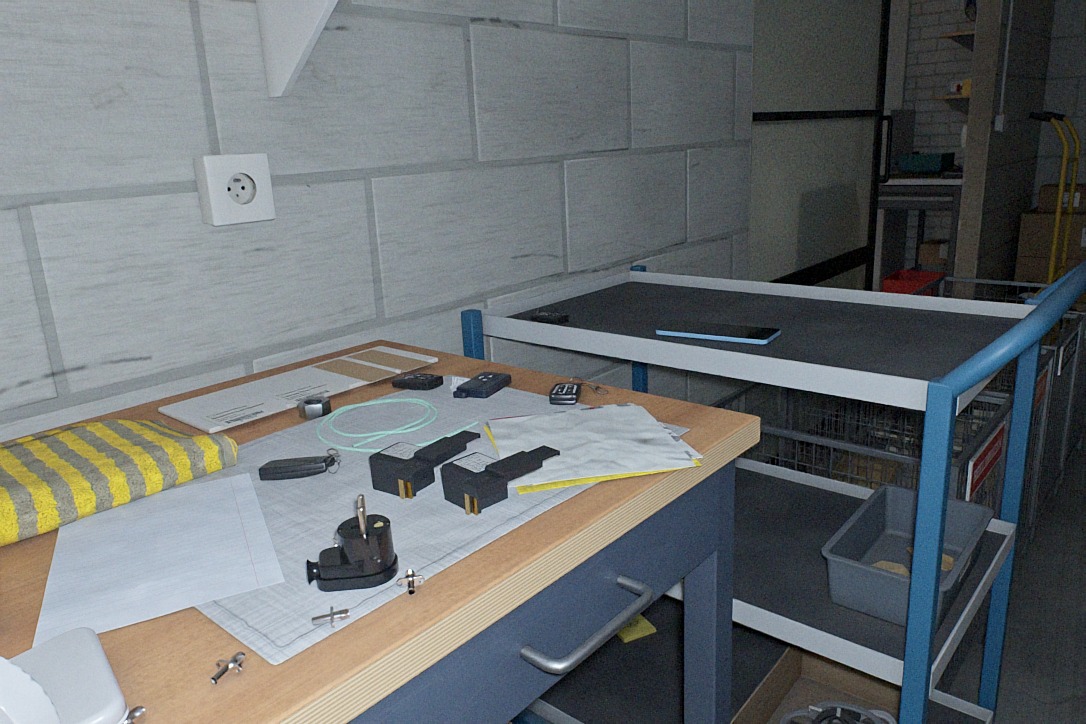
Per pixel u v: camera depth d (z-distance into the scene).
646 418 0.792
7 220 0.827
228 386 0.993
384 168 1.182
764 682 1.318
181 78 0.941
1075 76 4.605
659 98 1.697
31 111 0.830
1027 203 4.802
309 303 1.116
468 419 0.828
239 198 0.992
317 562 0.527
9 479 0.648
